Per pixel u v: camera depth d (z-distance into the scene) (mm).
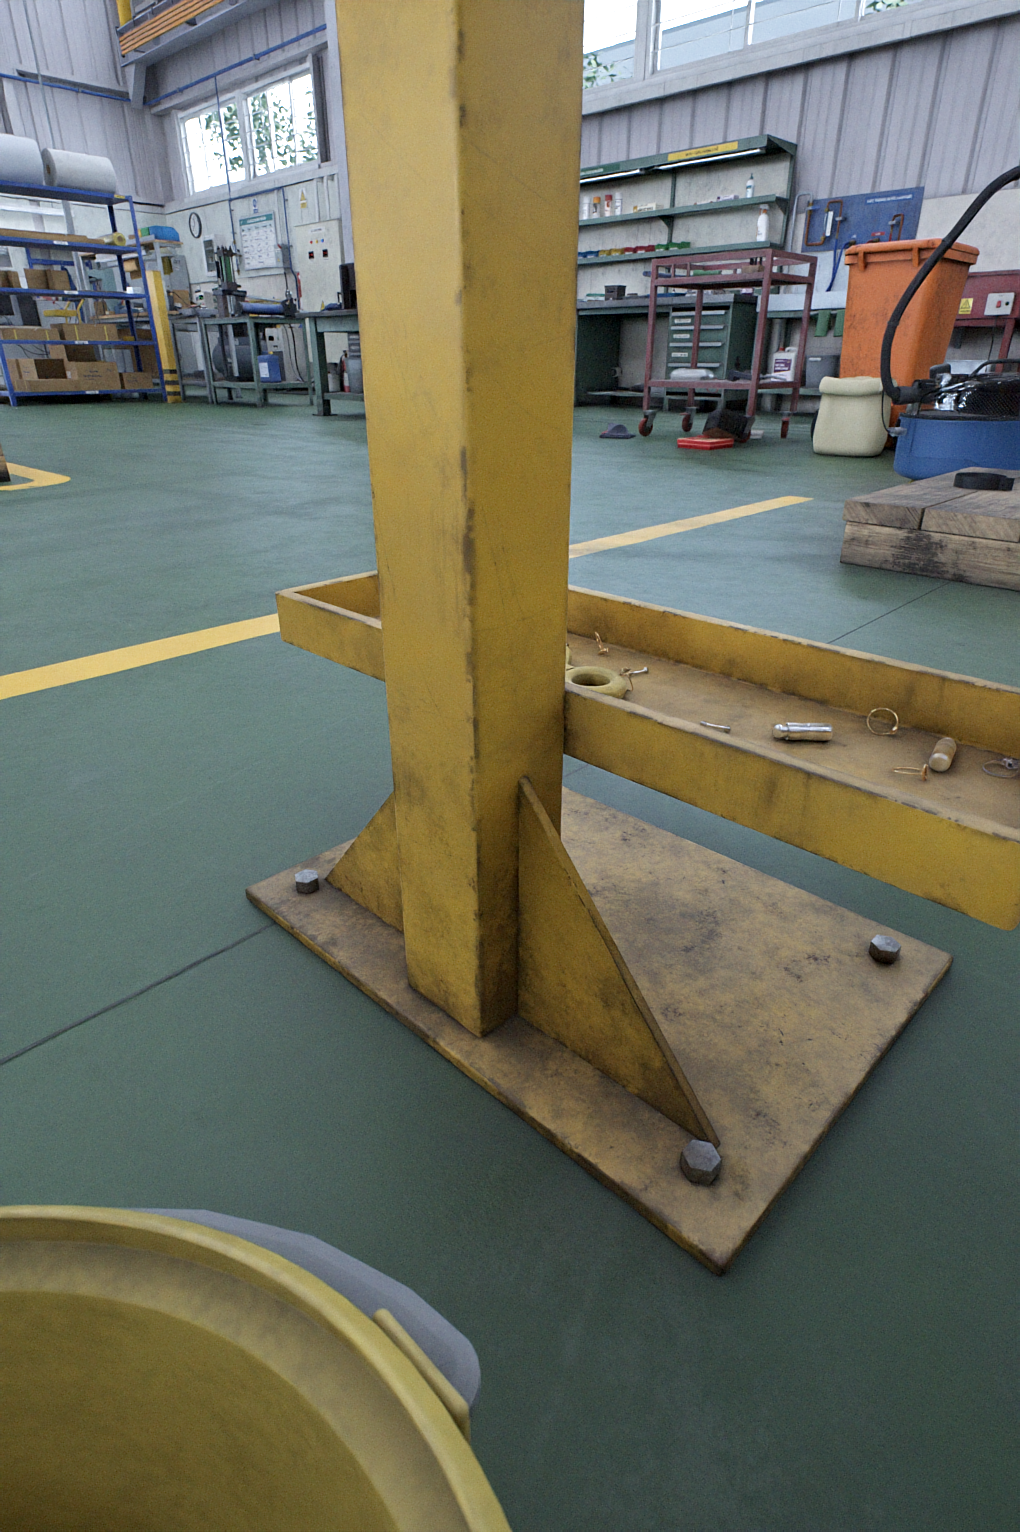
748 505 2613
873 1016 578
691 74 6611
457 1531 135
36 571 1819
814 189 6418
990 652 1322
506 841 507
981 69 5494
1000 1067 552
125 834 820
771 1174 466
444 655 449
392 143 360
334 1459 154
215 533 2207
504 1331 403
